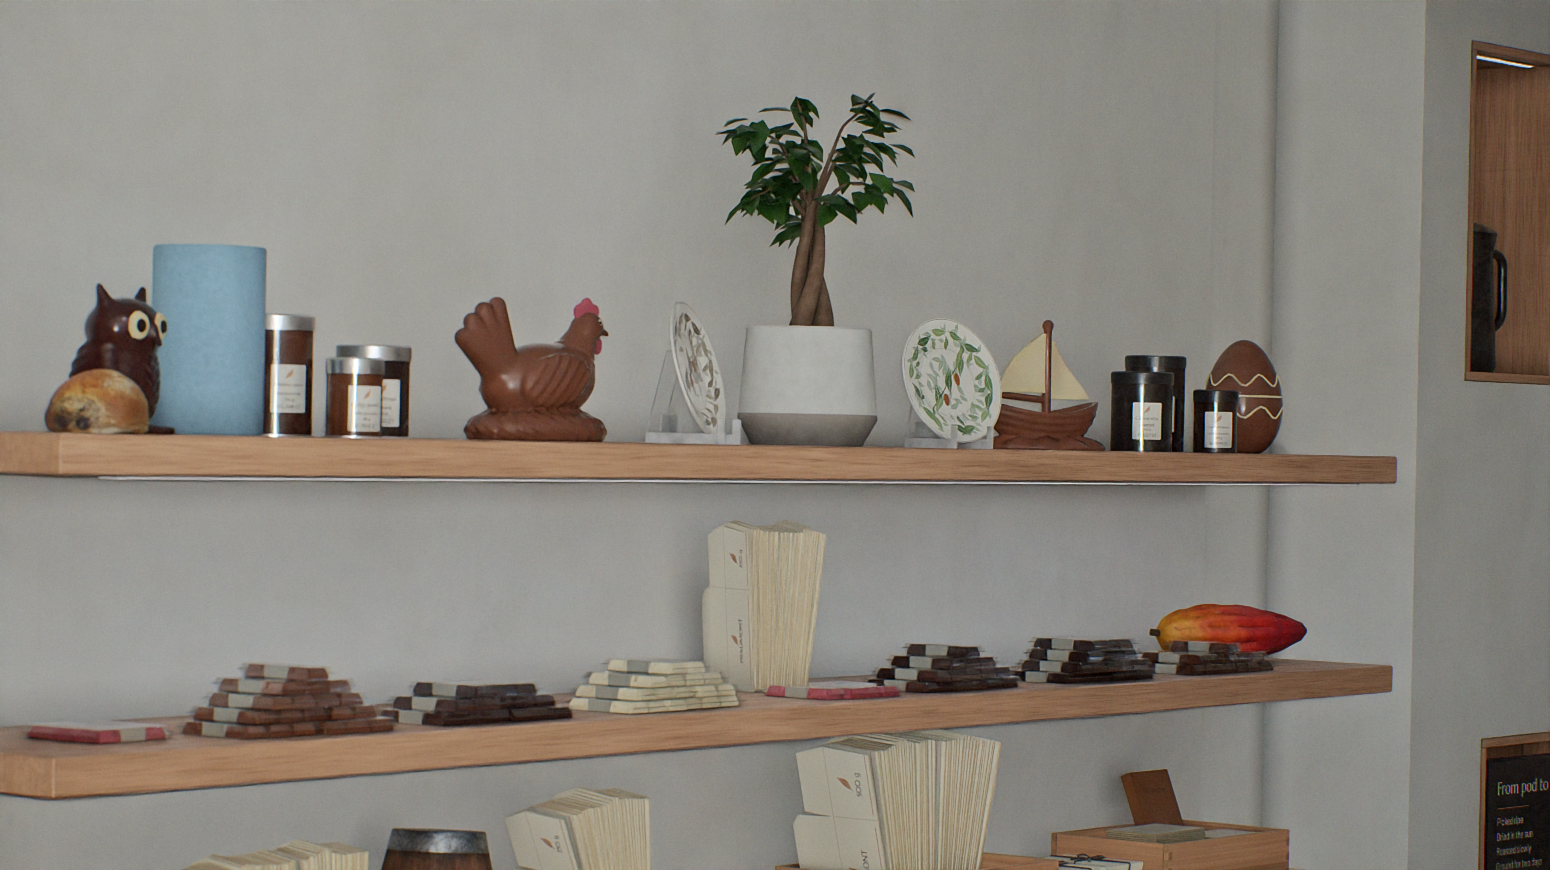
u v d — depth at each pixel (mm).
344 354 4227
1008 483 4998
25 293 4072
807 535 4872
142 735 3902
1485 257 6192
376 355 4216
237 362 4069
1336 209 6036
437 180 4564
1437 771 6015
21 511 4073
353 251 4456
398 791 4530
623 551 4842
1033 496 5553
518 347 4445
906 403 5307
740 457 4511
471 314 4389
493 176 4641
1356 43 6017
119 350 3928
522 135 4680
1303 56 6076
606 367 4810
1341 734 6019
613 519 4826
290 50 4371
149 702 4220
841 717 4673
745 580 4833
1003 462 4933
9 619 4062
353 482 4462
